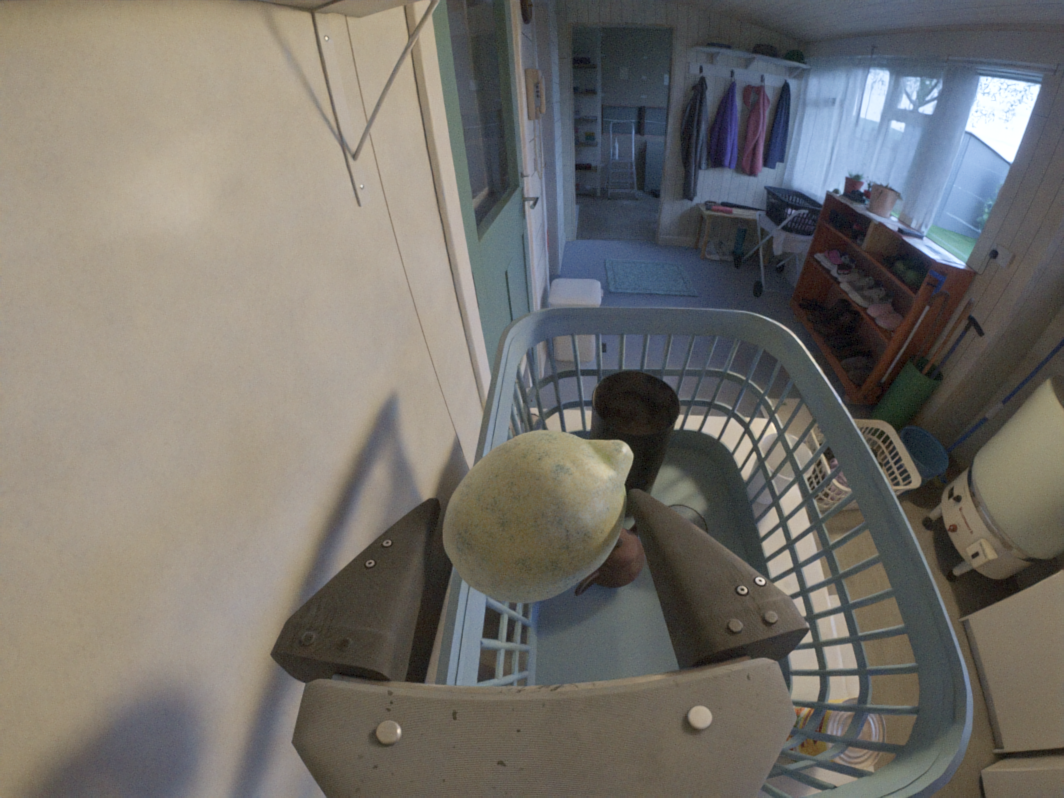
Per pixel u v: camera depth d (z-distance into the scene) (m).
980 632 0.691
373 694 0.066
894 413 1.381
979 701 0.579
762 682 0.064
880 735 0.190
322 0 0.184
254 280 0.224
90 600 0.099
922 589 0.180
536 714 0.064
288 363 0.270
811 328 2.058
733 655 0.081
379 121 0.344
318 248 0.291
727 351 2.103
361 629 0.087
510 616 0.304
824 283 2.148
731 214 2.733
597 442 0.158
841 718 0.215
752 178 2.704
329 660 0.077
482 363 0.815
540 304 1.885
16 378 0.074
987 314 0.926
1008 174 0.686
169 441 0.162
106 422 0.122
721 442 0.540
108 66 0.078
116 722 0.089
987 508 0.765
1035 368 0.800
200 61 0.128
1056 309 0.711
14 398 0.073
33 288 0.078
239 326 0.215
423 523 0.137
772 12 1.433
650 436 0.366
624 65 3.723
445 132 0.494
